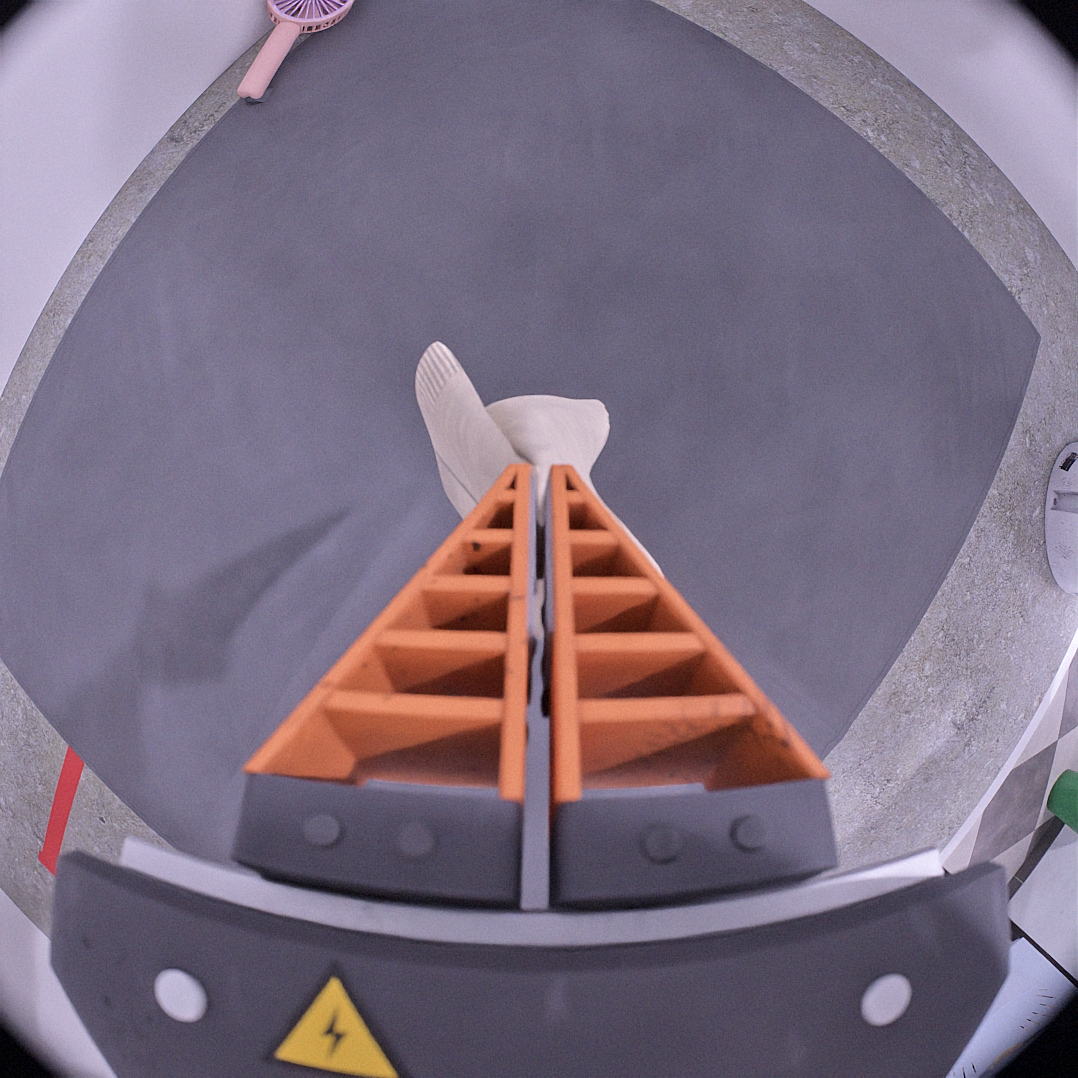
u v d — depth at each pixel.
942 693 0.468
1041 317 0.444
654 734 0.070
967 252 0.440
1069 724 1.232
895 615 0.462
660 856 0.052
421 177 0.438
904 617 0.462
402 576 0.459
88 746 0.470
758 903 0.055
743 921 0.054
